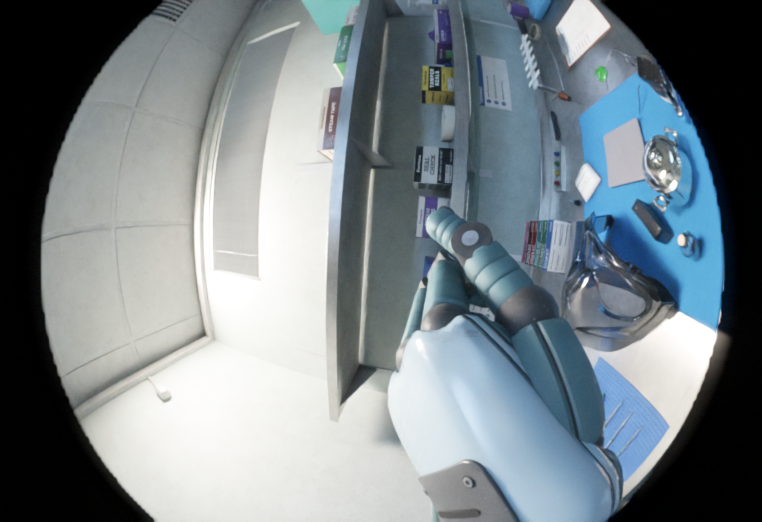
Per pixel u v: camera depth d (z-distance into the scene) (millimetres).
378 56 641
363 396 909
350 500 405
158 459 266
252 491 352
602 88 242
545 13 278
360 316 876
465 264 65
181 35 377
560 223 473
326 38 714
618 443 150
